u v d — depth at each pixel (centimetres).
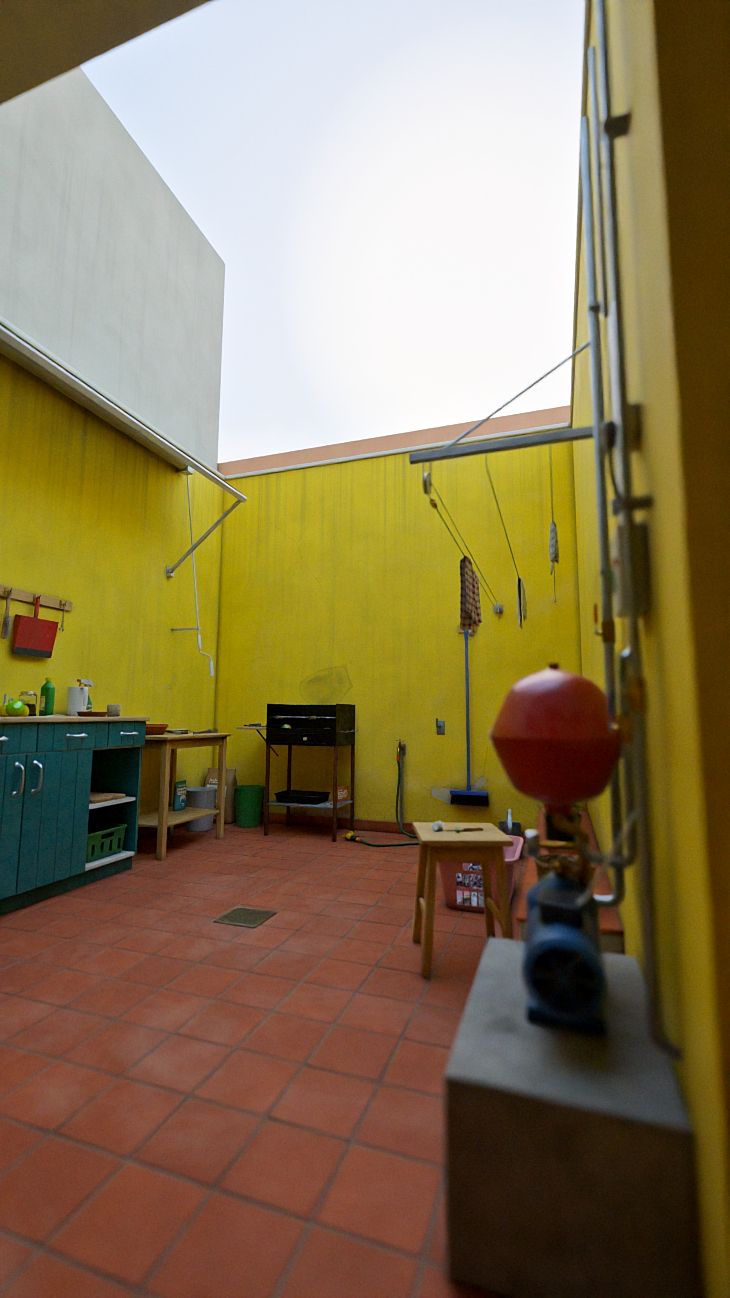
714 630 70.7
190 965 198.4
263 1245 94.1
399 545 449.2
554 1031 104.8
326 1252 93.0
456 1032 157.8
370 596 452.6
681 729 79.1
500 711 133.9
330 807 396.2
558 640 400.2
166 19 131.9
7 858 244.6
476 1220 88.1
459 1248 88.5
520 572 414.7
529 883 214.1
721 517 71.9
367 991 180.7
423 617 435.7
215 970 194.7
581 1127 84.8
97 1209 100.7
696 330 75.5
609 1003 115.2
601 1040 102.0
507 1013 111.0
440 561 436.3
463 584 269.9
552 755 120.0
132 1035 155.0
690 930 77.9
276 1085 134.7
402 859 346.1
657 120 81.0
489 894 220.4
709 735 69.6
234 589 496.9
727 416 73.0
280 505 490.9
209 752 479.7
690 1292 78.1
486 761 407.3
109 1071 139.4
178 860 339.4
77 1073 138.5
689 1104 82.6
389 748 432.8
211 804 430.7
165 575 433.0
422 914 220.5
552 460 416.2
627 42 105.1
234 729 480.6
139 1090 132.5
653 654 100.0
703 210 77.0
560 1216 84.4
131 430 388.0
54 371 262.7
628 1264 80.9
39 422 330.4
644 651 110.1
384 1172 109.3
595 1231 82.7
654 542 95.1
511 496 423.4
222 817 400.7
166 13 130.8
